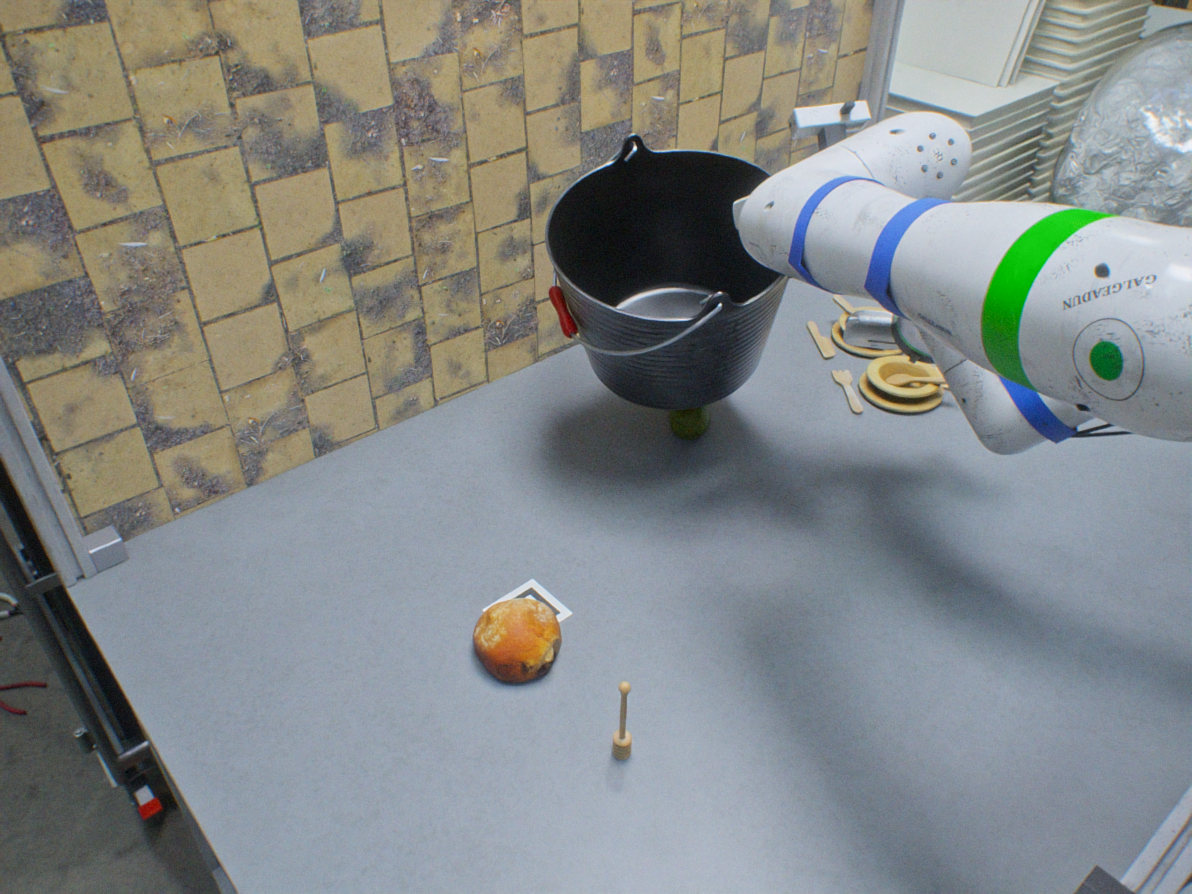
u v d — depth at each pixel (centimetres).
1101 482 135.2
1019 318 60.2
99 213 104.4
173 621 114.3
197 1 100.9
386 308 135.2
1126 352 53.2
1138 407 53.9
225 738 101.2
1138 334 52.5
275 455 134.6
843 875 89.2
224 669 108.5
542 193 144.3
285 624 113.8
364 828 92.9
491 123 132.5
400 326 138.3
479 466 137.9
